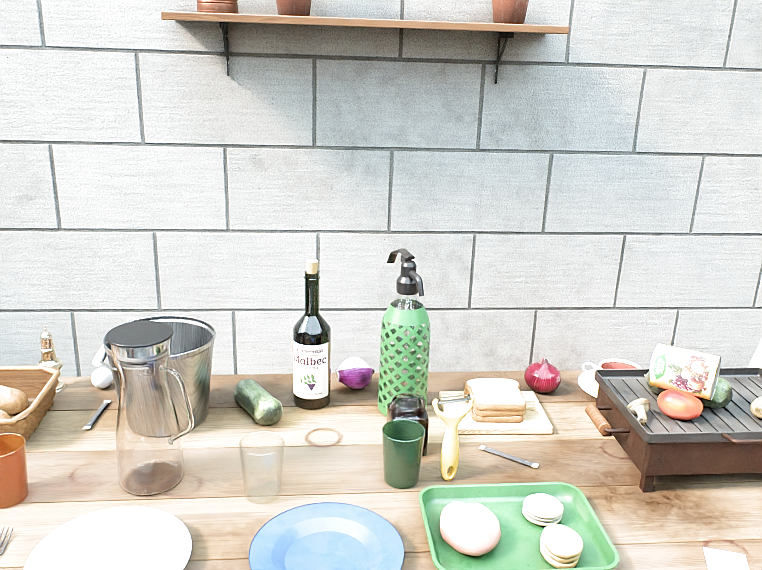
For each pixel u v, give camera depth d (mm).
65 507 1143
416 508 1171
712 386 1206
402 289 1367
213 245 1912
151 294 1939
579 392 1568
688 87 1893
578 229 1994
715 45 1864
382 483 1232
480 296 2033
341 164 1873
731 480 1275
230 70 1771
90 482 1207
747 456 1212
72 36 1713
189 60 1754
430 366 2089
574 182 1948
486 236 1976
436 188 1918
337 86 1808
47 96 1751
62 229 1863
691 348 2152
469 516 1087
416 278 1338
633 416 1222
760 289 2109
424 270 1990
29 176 1809
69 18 1699
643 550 1093
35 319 1932
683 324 2122
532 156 1914
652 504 1200
